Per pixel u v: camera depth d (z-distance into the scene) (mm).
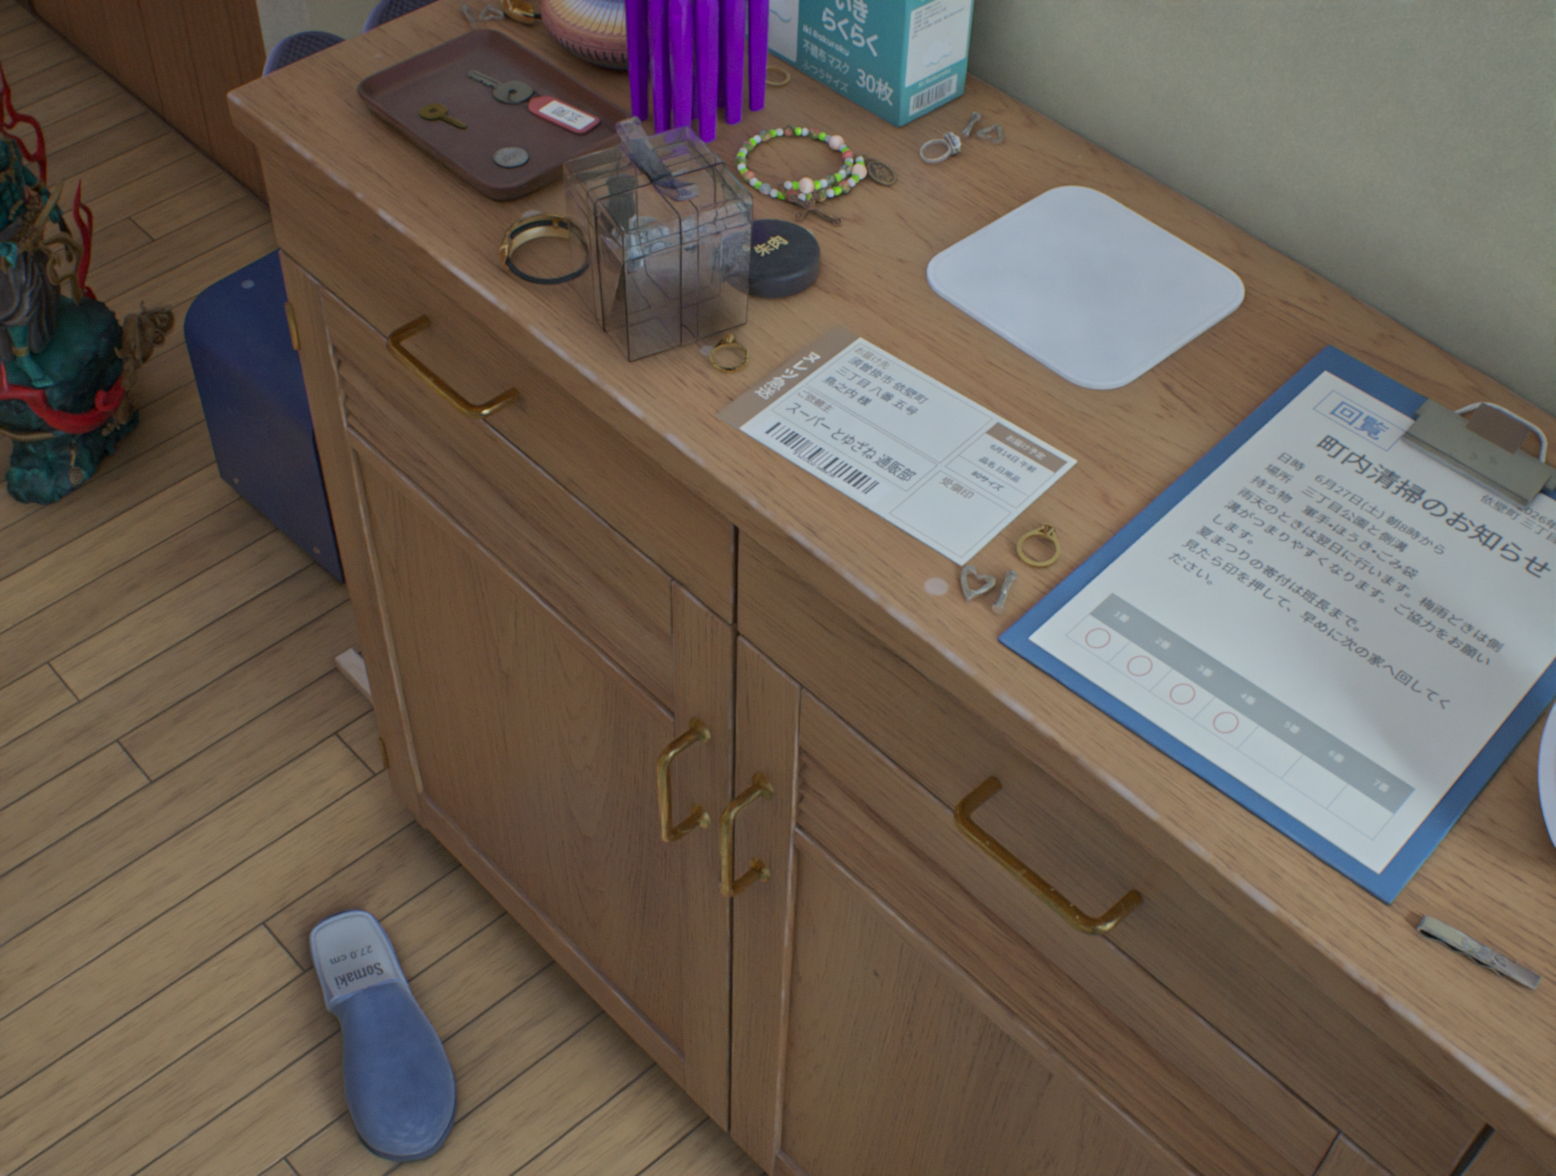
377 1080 1648
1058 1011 1053
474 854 1741
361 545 1535
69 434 2147
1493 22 960
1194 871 857
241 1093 1693
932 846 1058
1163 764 880
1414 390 1068
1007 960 1072
